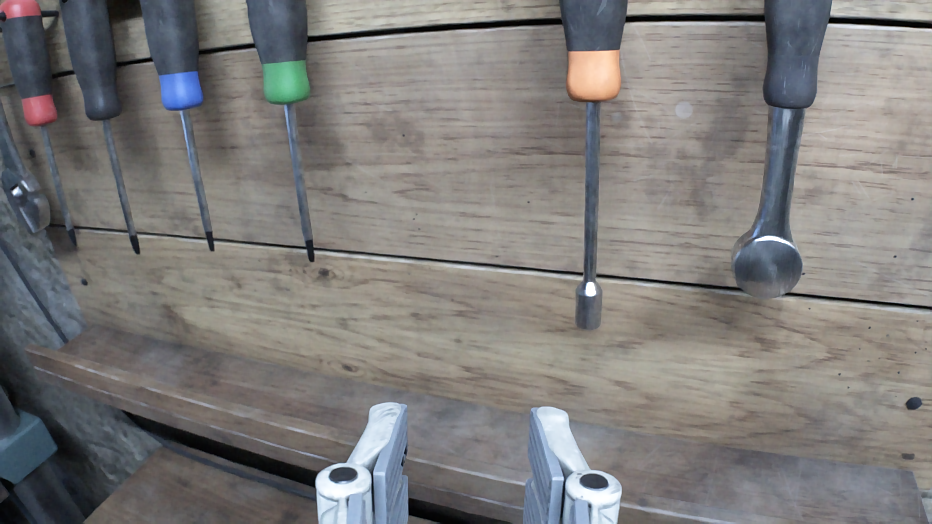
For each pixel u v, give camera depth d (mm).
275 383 502
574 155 328
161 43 329
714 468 371
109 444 930
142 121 441
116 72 426
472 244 384
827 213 290
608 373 395
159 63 337
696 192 312
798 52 221
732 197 306
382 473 159
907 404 321
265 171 418
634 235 338
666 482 366
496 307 402
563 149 329
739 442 383
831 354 327
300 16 304
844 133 268
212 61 387
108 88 379
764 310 330
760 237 261
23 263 739
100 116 380
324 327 478
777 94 231
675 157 307
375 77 349
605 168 325
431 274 409
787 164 244
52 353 530
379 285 432
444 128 349
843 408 341
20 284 775
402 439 190
